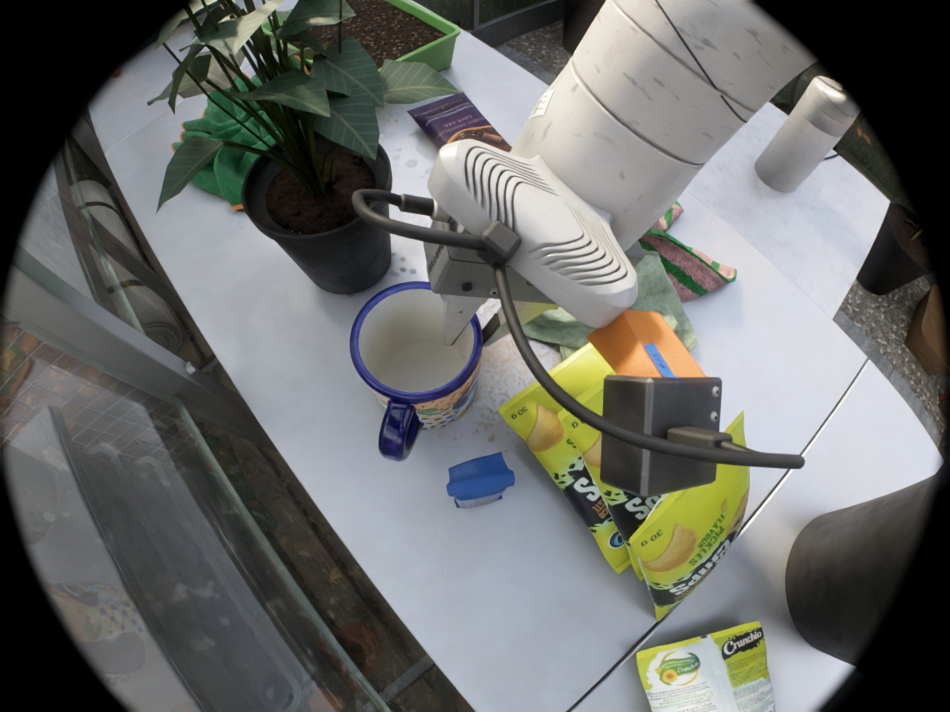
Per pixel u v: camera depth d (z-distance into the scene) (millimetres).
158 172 452
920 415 1253
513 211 142
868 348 1333
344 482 341
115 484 519
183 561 535
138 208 434
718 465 229
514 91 501
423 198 183
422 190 442
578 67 140
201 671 415
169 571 489
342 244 314
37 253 462
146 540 502
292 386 368
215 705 390
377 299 290
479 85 503
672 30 109
